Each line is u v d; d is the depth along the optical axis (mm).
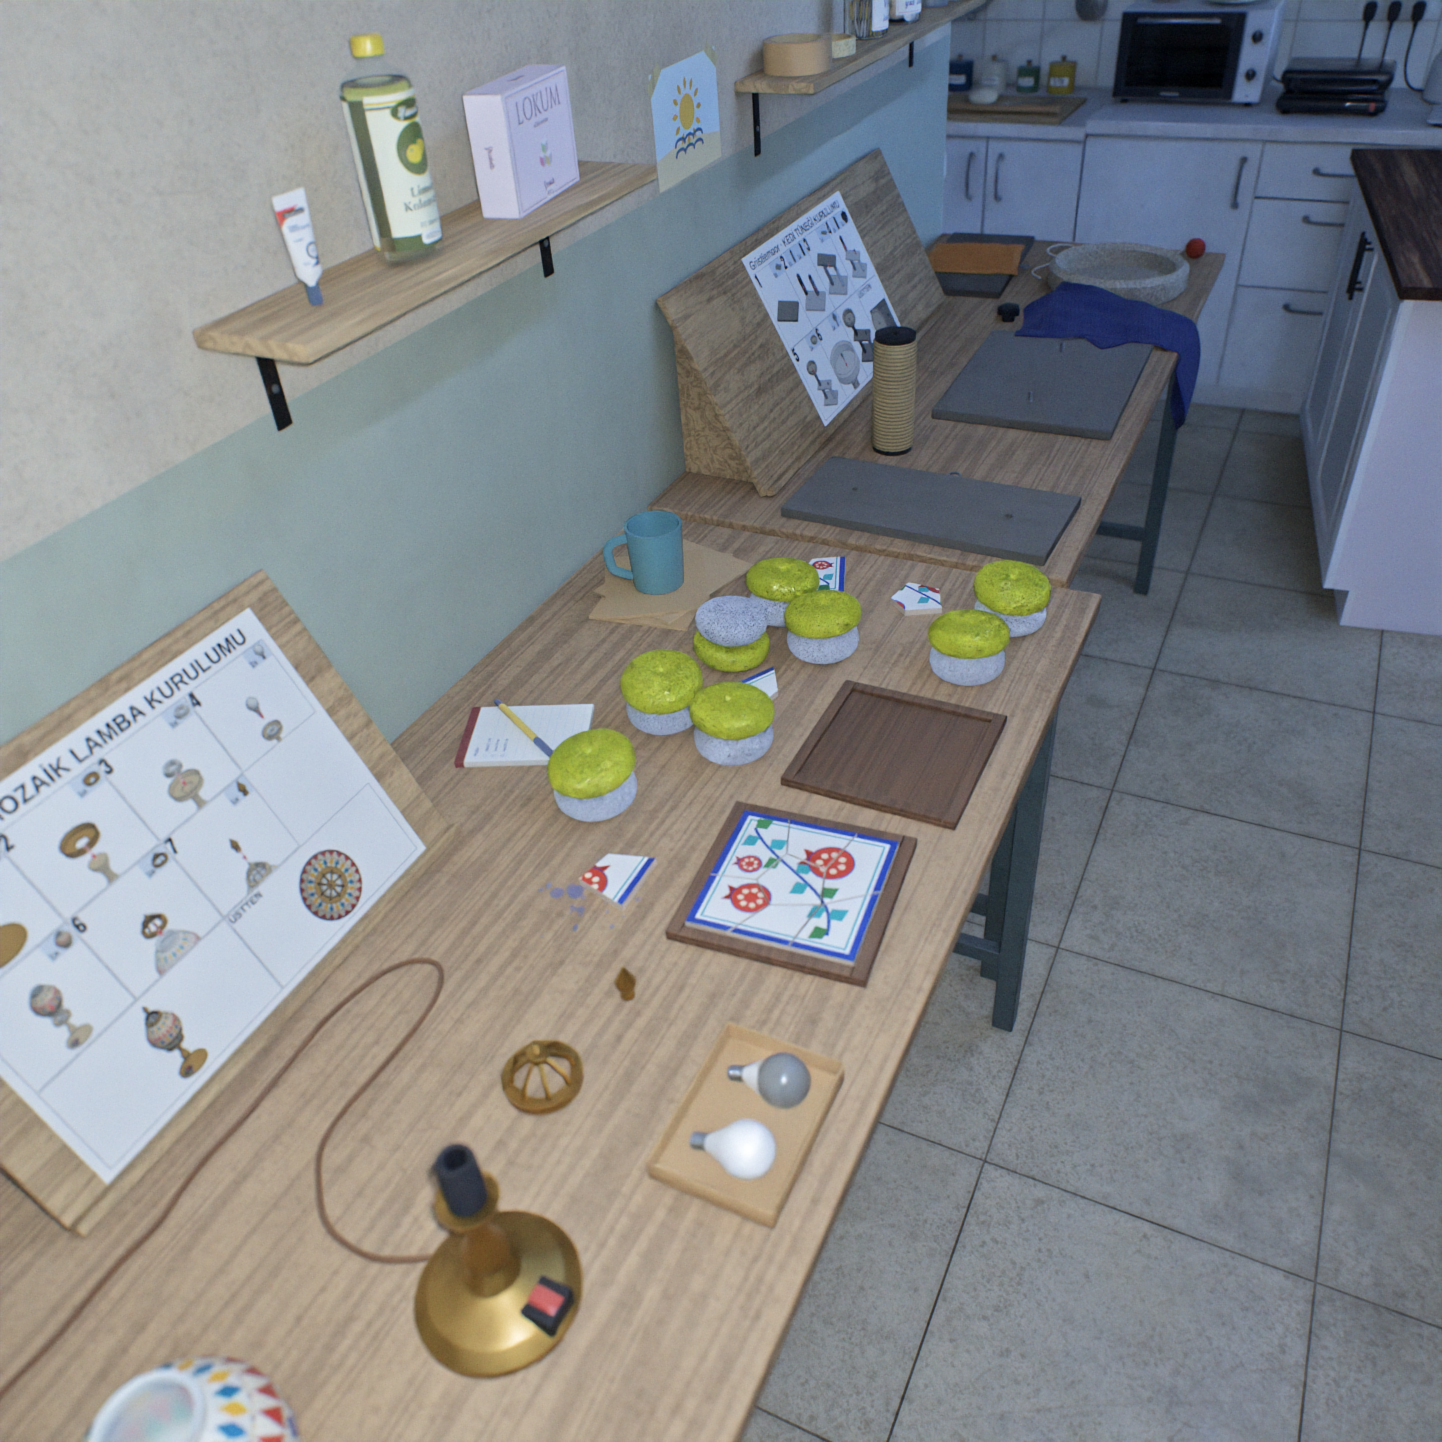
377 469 1310
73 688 1030
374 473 1308
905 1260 1775
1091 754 2663
